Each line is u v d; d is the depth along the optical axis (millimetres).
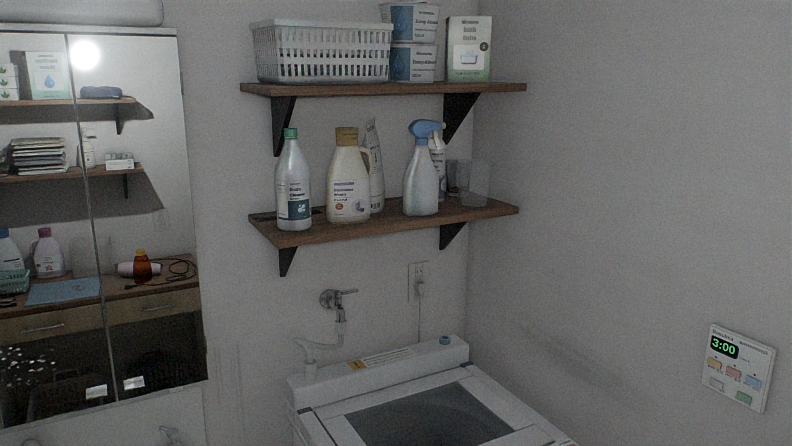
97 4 1031
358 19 1436
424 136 1374
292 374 1592
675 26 1076
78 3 1017
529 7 1413
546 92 1396
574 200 1358
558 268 1434
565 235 1398
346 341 1651
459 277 1794
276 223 1337
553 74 1368
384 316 1693
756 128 968
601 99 1250
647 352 1224
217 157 1353
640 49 1149
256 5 1313
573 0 1286
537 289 1514
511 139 1533
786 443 987
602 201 1283
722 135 1021
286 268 1459
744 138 988
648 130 1155
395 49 1330
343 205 1320
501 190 1598
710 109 1035
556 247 1431
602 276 1309
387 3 1320
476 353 1809
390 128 1553
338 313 1509
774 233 963
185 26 1253
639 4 1138
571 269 1394
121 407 1373
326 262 1558
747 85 972
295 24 1143
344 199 1317
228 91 1329
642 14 1135
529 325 1561
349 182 1311
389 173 1585
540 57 1400
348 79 1237
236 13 1296
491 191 1639
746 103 977
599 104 1257
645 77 1146
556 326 1466
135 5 1060
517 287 1587
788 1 901
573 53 1305
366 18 1446
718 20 1003
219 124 1337
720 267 1055
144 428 1413
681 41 1069
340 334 1518
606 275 1298
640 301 1224
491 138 1609
